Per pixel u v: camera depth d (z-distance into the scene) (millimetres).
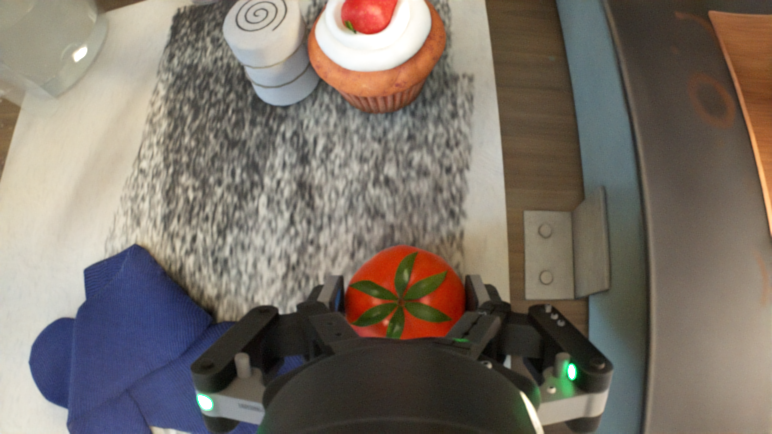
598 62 214
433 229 263
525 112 280
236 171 278
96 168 286
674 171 158
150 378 244
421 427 74
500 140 274
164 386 242
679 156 160
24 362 252
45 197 283
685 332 143
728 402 134
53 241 274
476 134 276
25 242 275
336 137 280
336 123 282
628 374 170
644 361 147
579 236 245
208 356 144
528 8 300
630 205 183
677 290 147
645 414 137
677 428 134
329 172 274
